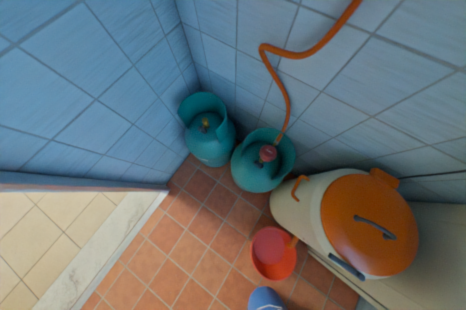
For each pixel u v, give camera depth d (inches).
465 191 15.54
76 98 13.86
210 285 34.57
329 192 17.65
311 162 30.02
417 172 17.05
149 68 18.51
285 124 20.90
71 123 14.58
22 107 11.31
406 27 8.82
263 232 37.56
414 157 15.67
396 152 16.50
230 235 37.69
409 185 19.50
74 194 40.71
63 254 36.45
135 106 19.71
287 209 25.68
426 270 16.36
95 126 16.68
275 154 20.07
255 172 24.71
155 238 37.49
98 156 19.02
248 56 17.22
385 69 11.01
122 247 36.70
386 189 17.61
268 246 36.63
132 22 14.39
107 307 33.37
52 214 39.19
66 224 38.47
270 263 35.56
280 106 21.27
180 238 37.52
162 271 35.39
